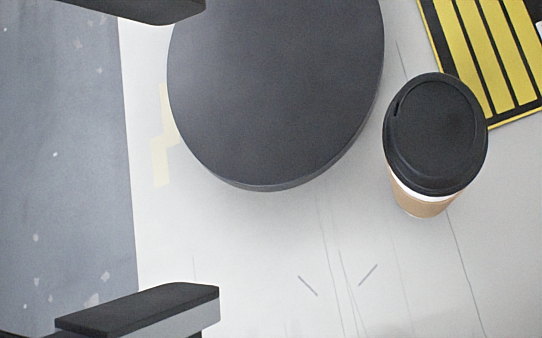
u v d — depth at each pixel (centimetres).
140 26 49.8
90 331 9.8
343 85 37.6
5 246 152.2
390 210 38.5
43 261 147.3
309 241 39.4
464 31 40.9
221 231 41.5
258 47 40.4
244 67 40.2
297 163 36.8
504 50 39.6
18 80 169.6
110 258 142.0
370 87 37.0
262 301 39.1
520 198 36.4
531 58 38.9
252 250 40.4
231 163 38.1
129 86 48.1
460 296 35.6
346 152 40.7
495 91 38.9
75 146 156.0
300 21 40.1
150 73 47.9
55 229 149.3
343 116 36.9
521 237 35.7
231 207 41.9
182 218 42.8
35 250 149.1
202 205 42.6
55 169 155.4
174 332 10.9
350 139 36.3
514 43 39.5
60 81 164.8
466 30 40.9
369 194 39.3
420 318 35.8
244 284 39.8
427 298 36.1
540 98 37.8
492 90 38.9
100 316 10.6
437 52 41.0
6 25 178.3
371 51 37.8
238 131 38.7
